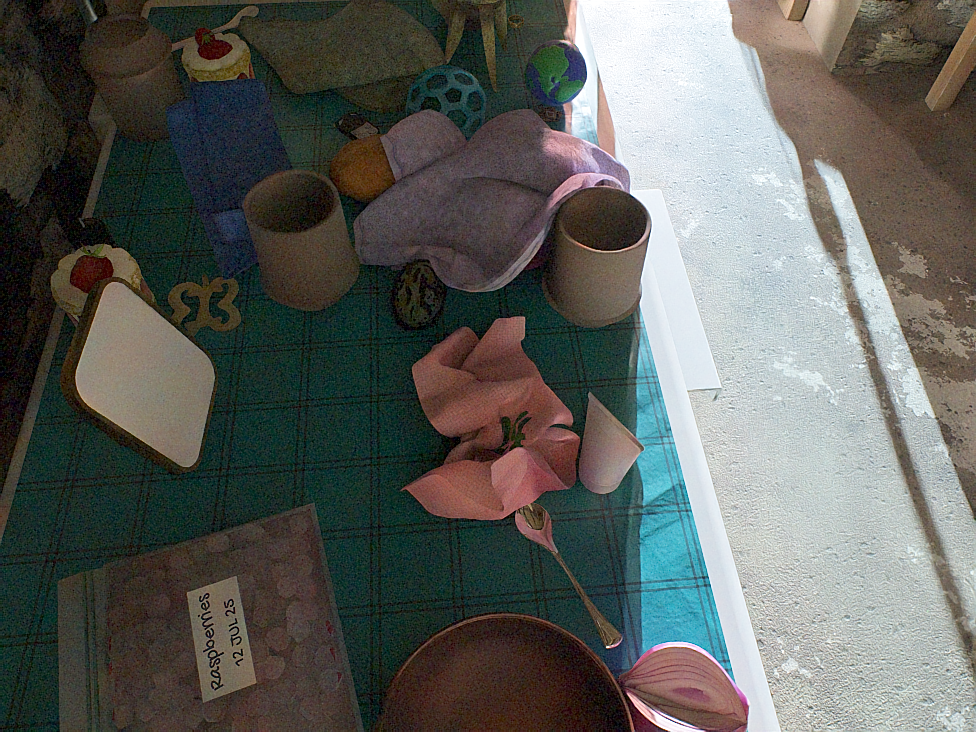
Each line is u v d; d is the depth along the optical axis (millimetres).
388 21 898
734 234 1977
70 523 603
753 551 1499
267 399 669
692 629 565
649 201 839
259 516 609
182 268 752
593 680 509
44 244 1036
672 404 675
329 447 644
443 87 809
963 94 2320
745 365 1747
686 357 723
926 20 2233
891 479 1592
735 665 552
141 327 599
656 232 813
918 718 1334
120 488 620
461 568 588
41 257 1011
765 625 1419
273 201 687
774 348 1775
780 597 1449
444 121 790
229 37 868
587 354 702
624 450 562
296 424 656
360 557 591
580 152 725
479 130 780
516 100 907
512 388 606
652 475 634
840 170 2120
